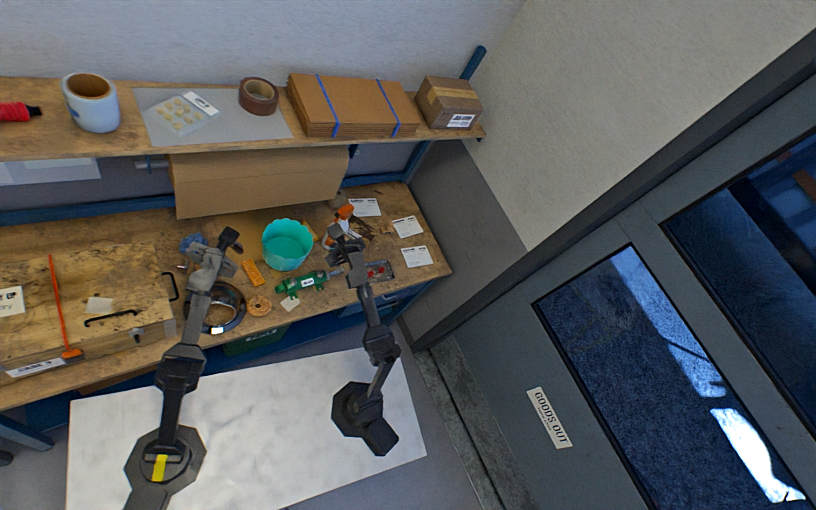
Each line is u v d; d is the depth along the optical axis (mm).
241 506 1270
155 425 1276
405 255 1949
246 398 1422
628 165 1317
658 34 1172
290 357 2346
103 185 1369
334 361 1621
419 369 2662
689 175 1298
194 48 1101
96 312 1140
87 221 1415
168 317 1213
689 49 1120
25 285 1101
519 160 1662
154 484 1200
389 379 1684
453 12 1386
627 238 1502
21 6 860
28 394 1133
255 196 1398
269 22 1130
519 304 2005
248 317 1493
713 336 1339
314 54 1286
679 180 1324
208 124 1088
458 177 1976
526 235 1714
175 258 1483
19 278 1102
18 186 1230
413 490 2283
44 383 1159
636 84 1247
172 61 1105
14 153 845
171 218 1548
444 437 2512
